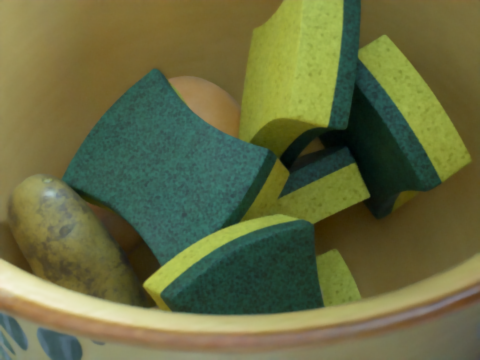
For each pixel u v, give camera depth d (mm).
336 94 425
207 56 549
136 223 446
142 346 256
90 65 519
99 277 461
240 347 254
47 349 334
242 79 558
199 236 432
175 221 439
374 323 256
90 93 529
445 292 264
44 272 465
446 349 338
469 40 467
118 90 540
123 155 463
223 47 547
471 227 499
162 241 438
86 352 319
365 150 482
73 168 471
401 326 257
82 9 492
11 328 341
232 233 418
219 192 436
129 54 531
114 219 495
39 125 509
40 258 461
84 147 473
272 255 409
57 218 456
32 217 456
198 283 394
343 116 427
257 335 255
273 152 485
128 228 498
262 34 490
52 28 485
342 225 549
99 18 503
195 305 395
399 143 444
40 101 503
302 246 415
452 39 478
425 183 447
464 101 492
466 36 468
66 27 492
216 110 498
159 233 440
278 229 411
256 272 406
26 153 505
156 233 440
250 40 544
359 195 485
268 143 478
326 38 427
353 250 539
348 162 484
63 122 523
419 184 448
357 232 546
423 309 258
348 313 265
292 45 433
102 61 523
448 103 504
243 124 495
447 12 471
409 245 532
